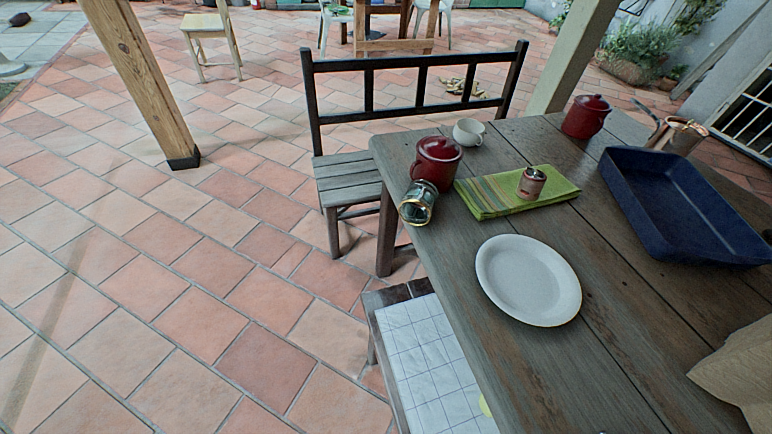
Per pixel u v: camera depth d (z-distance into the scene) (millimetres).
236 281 1478
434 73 3351
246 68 3079
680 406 534
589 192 918
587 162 1025
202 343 1274
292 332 1333
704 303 682
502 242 734
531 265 716
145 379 1173
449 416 783
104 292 1394
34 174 1860
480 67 3570
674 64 3660
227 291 1440
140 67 1527
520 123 1171
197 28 2486
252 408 1133
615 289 690
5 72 2599
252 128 2374
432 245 735
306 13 4477
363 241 1702
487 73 3463
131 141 2147
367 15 3823
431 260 705
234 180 1958
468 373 857
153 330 1295
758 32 2463
